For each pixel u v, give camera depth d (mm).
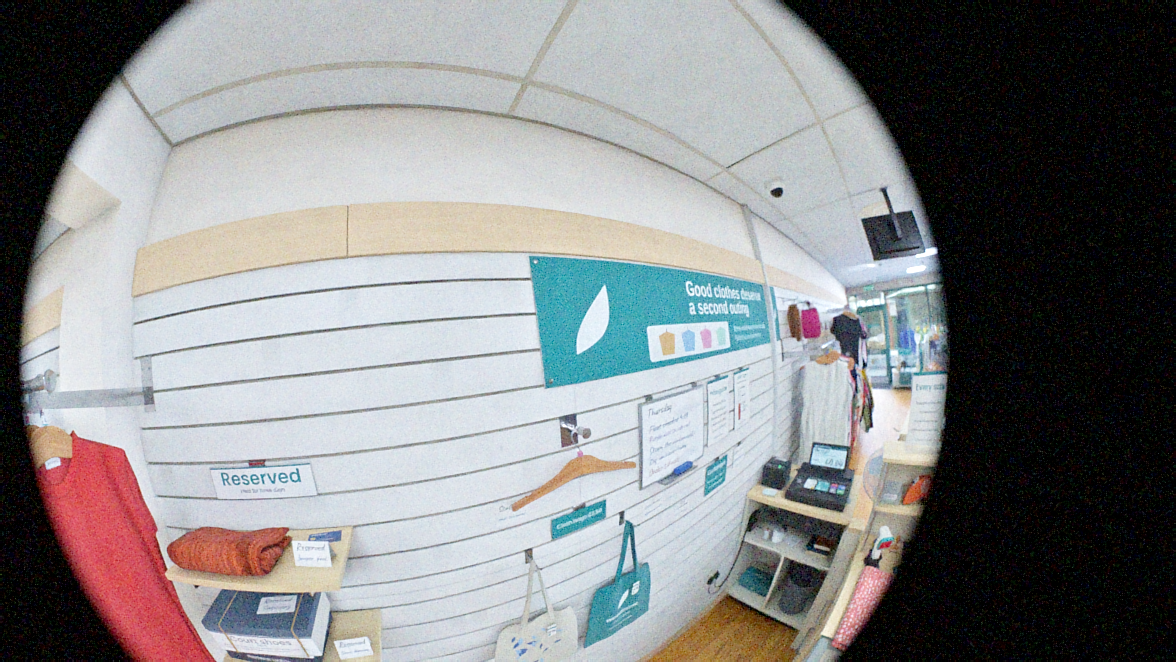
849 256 1755
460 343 705
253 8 187
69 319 245
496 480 718
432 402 691
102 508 179
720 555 1090
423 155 710
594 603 767
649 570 851
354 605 581
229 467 517
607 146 930
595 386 818
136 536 245
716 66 425
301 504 570
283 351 579
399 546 634
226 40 232
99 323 304
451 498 681
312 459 587
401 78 573
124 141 227
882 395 2455
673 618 978
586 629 801
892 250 534
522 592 727
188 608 356
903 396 1807
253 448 543
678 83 551
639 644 904
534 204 807
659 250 927
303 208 611
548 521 759
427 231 678
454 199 733
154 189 431
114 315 355
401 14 360
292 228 577
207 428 504
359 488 617
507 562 717
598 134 878
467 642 666
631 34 410
